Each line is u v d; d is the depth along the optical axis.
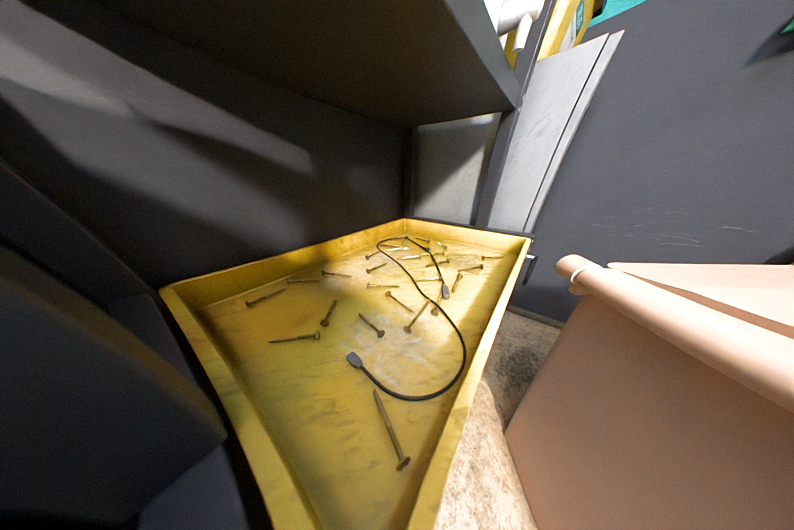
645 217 0.782
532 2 0.288
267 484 0.119
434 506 0.111
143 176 0.277
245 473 0.142
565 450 0.420
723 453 0.238
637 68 0.686
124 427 0.095
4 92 0.225
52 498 0.091
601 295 0.303
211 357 0.193
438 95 0.359
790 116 0.623
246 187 0.353
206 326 0.302
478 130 0.556
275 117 0.359
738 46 0.620
